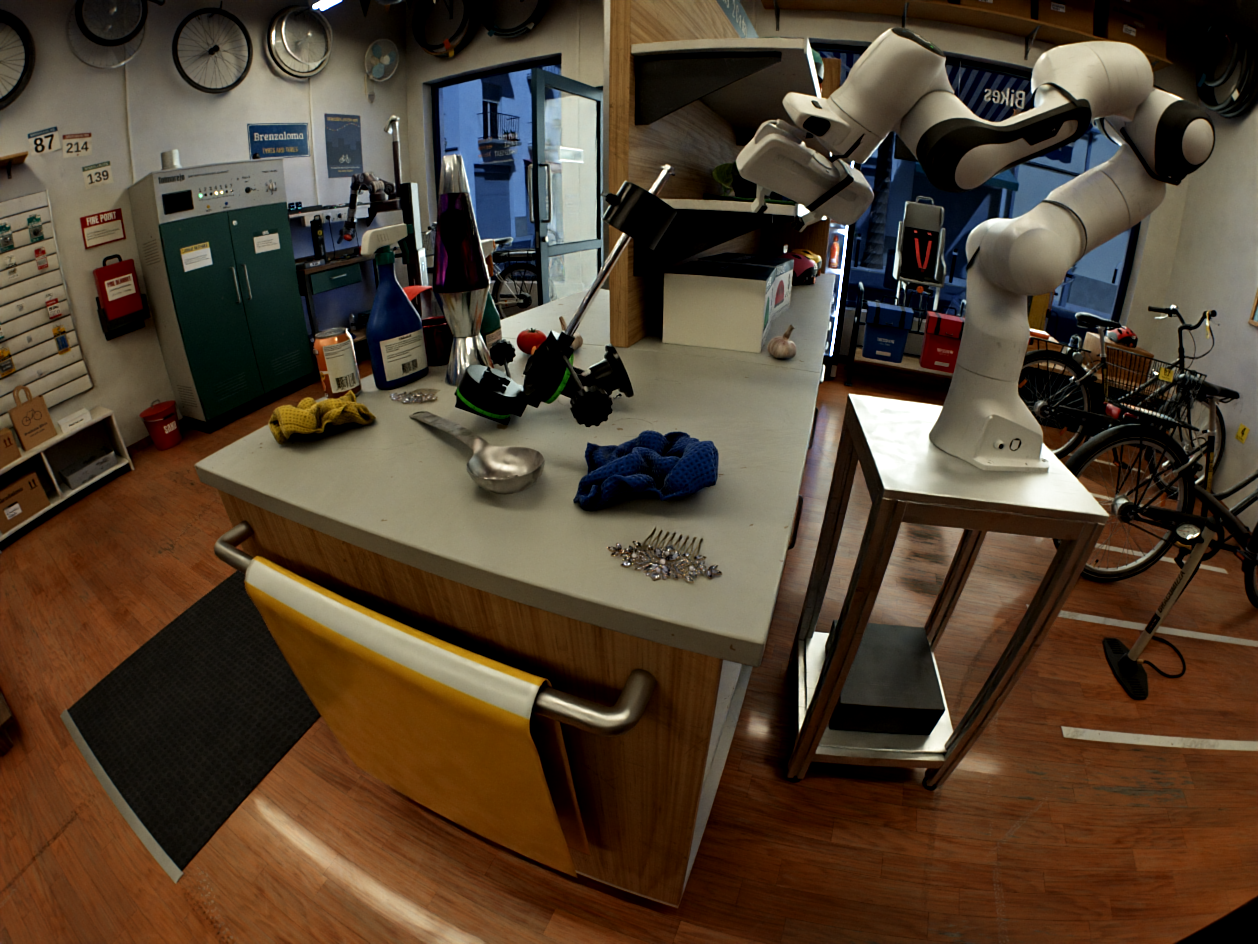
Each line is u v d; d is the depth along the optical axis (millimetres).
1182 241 2498
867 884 854
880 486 703
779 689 1337
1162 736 1026
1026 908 735
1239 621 1359
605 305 1399
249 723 1094
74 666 1086
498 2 3324
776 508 511
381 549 467
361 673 478
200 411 2669
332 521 479
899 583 1715
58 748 824
